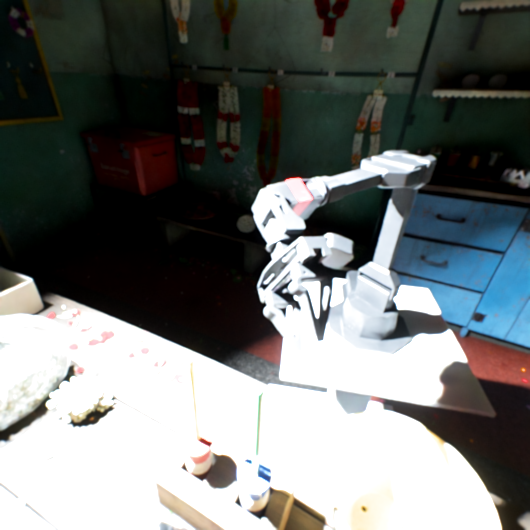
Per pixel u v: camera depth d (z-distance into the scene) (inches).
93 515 18.22
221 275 89.16
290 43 77.02
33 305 31.29
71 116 94.55
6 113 80.78
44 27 84.21
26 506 19.39
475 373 63.50
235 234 87.53
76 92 94.28
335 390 38.22
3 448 21.16
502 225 58.27
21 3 78.67
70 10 88.50
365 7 68.28
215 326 71.54
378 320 31.09
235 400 23.96
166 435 21.76
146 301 78.51
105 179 99.50
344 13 70.19
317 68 76.68
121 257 95.81
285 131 86.44
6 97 80.08
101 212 110.65
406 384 28.42
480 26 62.13
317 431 22.23
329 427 22.51
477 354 67.66
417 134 73.63
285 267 17.09
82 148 99.48
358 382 28.32
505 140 67.81
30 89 83.90
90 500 18.79
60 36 87.73
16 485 19.45
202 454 16.42
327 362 30.03
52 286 82.66
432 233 63.75
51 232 97.71
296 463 20.50
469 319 68.48
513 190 57.33
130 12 91.88
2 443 21.42
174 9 76.50
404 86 70.92
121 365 26.50
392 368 29.81
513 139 67.23
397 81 71.07
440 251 64.65
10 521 18.05
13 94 81.12
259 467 15.89
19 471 20.05
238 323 72.57
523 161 68.11
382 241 29.39
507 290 62.79
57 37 87.18
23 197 88.89
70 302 33.15
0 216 85.51
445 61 66.43
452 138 71.27
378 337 32.10
